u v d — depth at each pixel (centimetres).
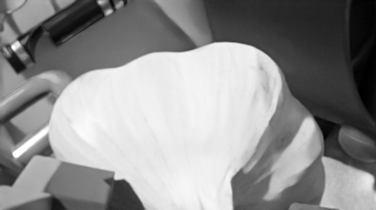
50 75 21.5
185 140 9.2
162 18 27.8
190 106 9.4
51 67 25.1
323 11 21.2
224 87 9.5
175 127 9.3
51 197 7.5
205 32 29.7
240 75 9.8
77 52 25.7
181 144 9.2
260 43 25.3
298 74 24.4
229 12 26.4
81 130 9.7
